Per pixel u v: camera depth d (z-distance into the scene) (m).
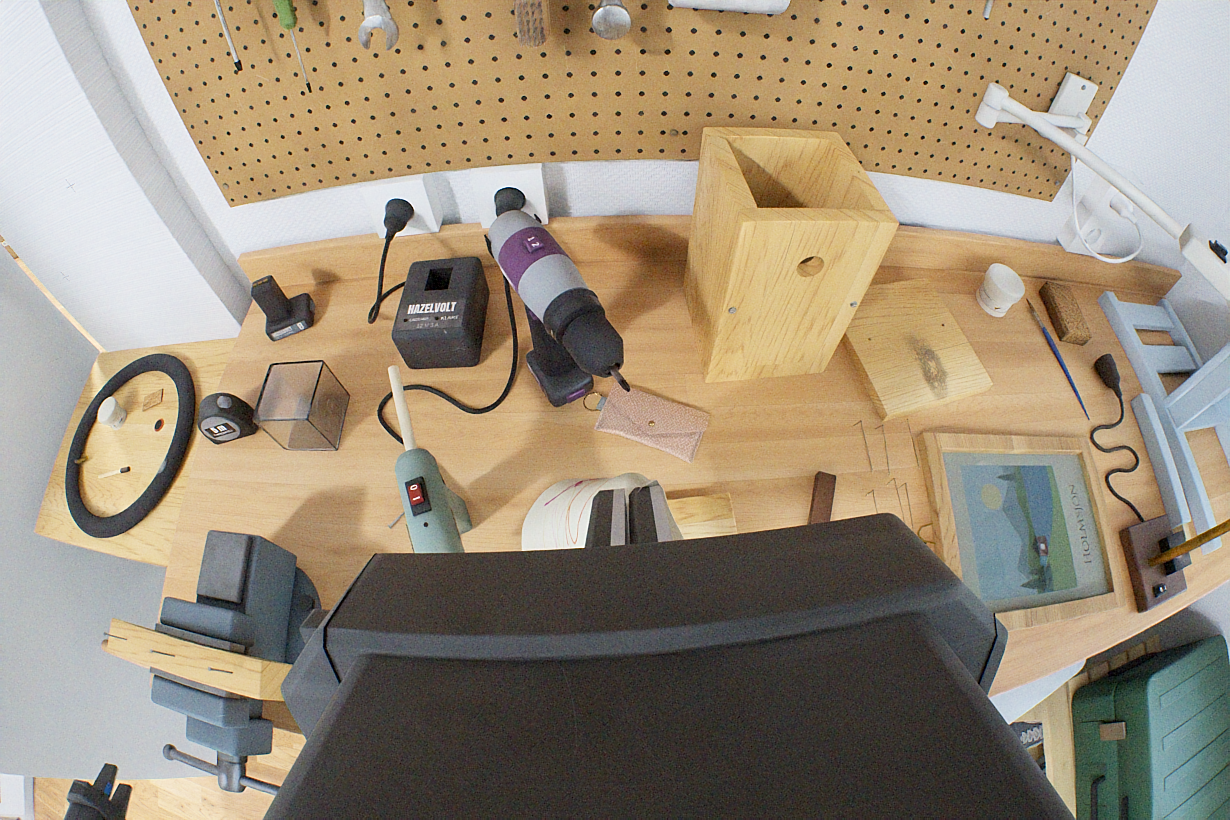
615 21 0.380
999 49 0.406
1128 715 0.499
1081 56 0.381
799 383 0.602
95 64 0.332
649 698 0.052
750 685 0.052
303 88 0.446
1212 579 0.414
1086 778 0.538
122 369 0.692
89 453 0.622
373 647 0.060
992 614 0.062
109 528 0.536
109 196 0.461
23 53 0.247
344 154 0.530
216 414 0.507
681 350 0.626
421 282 0.592
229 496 0.518
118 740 0.646
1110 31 0.339
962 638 0.060
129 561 0.848
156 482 0.581
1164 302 0.671
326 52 0.416
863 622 0.059
